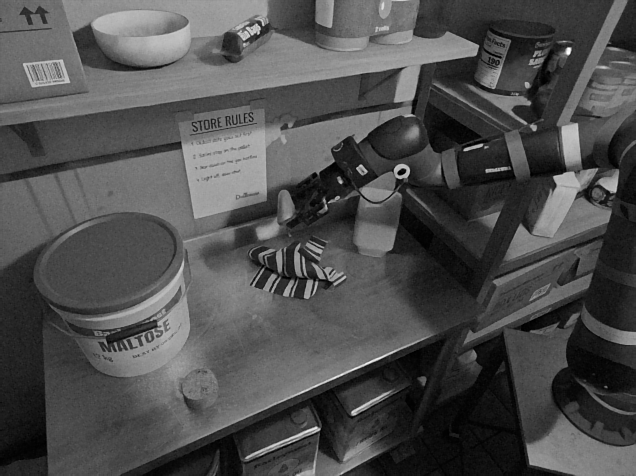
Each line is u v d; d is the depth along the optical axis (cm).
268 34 85.2
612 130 74.3
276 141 113.9
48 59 62.1
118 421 87.1
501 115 104.8
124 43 69.4
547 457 102.1
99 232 91.4
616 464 101.8
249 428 121.1
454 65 125.7
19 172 90.1
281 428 121.5
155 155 101.1
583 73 82.6
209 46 85.6
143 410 89.0
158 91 69.0
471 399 151.6
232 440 131.2
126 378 94.1
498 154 85.3
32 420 136.6
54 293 77.9
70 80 64.9
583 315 79.4
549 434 106.2
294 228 131.9
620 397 99.9
